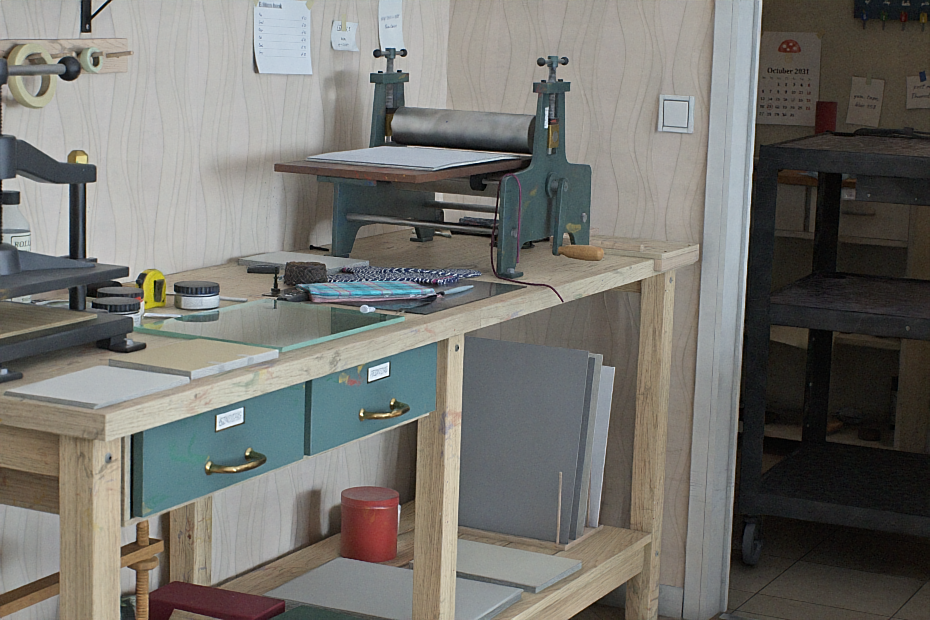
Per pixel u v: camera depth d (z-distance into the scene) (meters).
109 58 3.397
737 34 4.213
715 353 4.332
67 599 2.550
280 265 3.749
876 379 6.238
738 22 4.209
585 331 4.484
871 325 4.631
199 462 2.706
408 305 3.362
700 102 4.284
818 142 4.927
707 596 4.426
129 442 2.588
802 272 6.305
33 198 3.282
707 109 4.279
